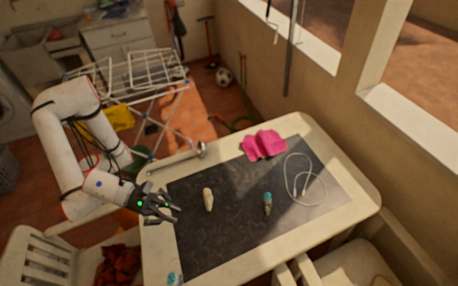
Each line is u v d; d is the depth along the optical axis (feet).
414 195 3.207
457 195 2.669
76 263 4.002
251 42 7.168
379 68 3.567
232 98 9.309
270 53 6.153
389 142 3.354
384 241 4.029
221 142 4.315
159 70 5.325
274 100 6.750
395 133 3.218
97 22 7.482
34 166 7.470
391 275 3.611
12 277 2.902
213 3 9.925
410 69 9.977
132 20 7.580
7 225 6.127
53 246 3.717
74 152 7.789
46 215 6.259
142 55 8.458
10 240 3.094
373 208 3.281
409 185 3.238
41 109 2.765
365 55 3.326
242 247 3.021
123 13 7.887
